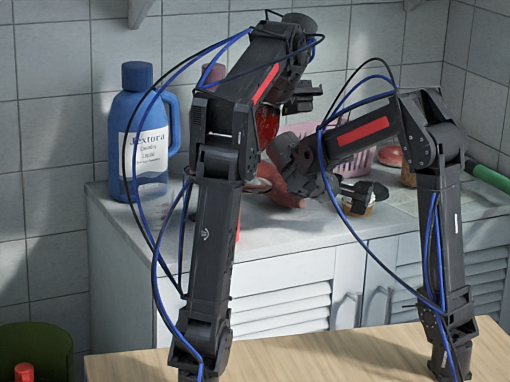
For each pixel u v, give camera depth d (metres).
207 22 2.004
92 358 1.525
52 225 2.014
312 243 1.792
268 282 1.787
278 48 1.442
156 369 1.503
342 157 1.591
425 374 1.519
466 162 2.063
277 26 1.486
